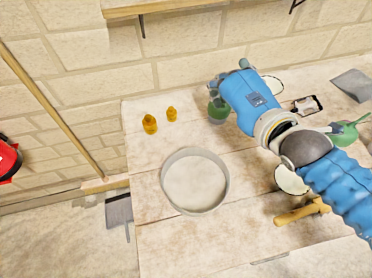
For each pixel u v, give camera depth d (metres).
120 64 0.769
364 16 0.848
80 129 0.989
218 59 0.849
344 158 0.347
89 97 0.853
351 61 0.996
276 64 0.946
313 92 0.904
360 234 0.312
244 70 0.544
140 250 0.610
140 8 0.458
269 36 0.819
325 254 1.356
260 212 0.657
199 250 0.607
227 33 0.766
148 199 0.684
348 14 0.825
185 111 0.865
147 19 0.665
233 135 0.802
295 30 0.823
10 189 1.271
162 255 0.602
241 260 0.593
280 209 0.661
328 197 0.341
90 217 1.494
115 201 1.544
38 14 0.590
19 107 0.815
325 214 0.651
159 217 0.655
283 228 0.633
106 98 0.882
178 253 0.604
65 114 0.897
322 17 0.806
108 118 0.979
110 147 1.164
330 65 0.985
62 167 1.212
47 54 0.681
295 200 0.674
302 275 1.301
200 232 0.631
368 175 0.327
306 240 0.616
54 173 1.243
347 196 0.319
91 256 1.372
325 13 0.795
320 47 0.927
